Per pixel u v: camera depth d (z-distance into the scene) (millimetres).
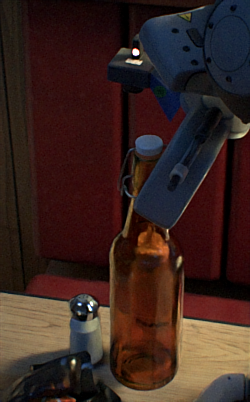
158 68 775
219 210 1635
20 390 1037
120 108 1583
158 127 1578
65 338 1201
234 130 840
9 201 1873
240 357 1172
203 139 772
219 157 1584
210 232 1655
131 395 1128
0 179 1849
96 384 1108
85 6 1502
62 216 1703
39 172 1669
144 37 791
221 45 657
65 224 1710
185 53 770
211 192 1616
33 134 1636
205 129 774
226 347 1185
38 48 1554
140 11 1487
